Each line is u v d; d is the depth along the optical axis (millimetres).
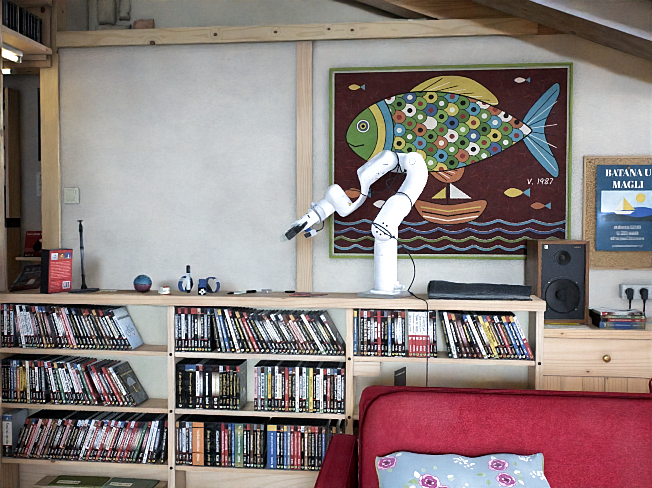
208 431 2907
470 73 3428
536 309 2713
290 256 3577
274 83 3560
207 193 3617
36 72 4646
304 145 3536
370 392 1991
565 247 3122
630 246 3369
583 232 3397
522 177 3415
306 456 2864
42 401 2988
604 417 1735
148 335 3084
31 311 2980
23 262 4763
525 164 3412
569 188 3382
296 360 2994
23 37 3372
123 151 3662
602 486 1686
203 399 2905
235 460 2900
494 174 3430
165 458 2960
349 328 2816
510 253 3433
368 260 3532
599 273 3405
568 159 3388
